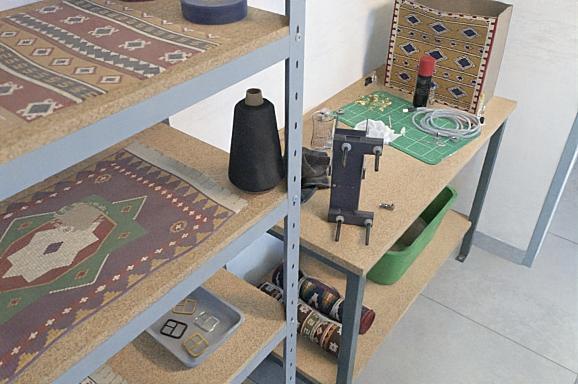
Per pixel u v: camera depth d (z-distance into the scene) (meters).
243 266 1.564
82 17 0.724
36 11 0.742
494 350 1.606
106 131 0.529
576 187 2.297
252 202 0.852
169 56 0.615
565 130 1.595
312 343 1.427
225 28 0.699
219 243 0.772
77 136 0.504
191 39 0.660
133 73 0.576
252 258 1.589
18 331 0.633
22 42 0.647
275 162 0.840
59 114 0.503
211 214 0.817
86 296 0.679
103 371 0.956
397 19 1.536
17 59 0.604
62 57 0.610
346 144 1.004
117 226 0.790
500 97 1.614
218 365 0.975
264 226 0.850
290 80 0.757
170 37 0.665
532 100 1.614
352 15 1.537
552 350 1.608
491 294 1.790
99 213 0.814
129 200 0.844
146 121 0.567
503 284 1.828
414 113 1.518
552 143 1.637
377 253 1.048
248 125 0.794
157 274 0.720
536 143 1.669
